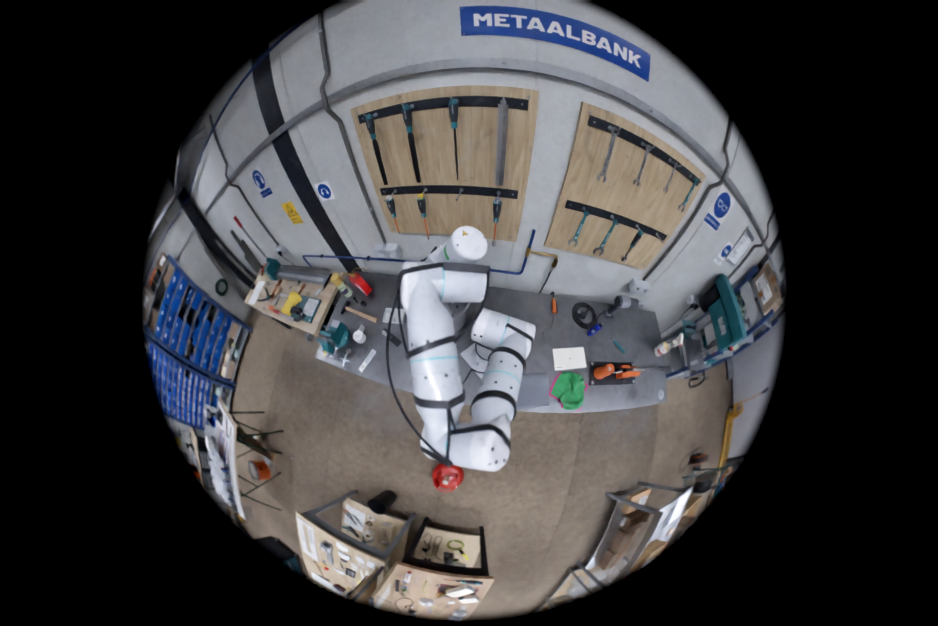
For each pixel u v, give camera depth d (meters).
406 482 1.217
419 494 1.152
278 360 1.808
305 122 0.416
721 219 0.297
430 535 0.774
